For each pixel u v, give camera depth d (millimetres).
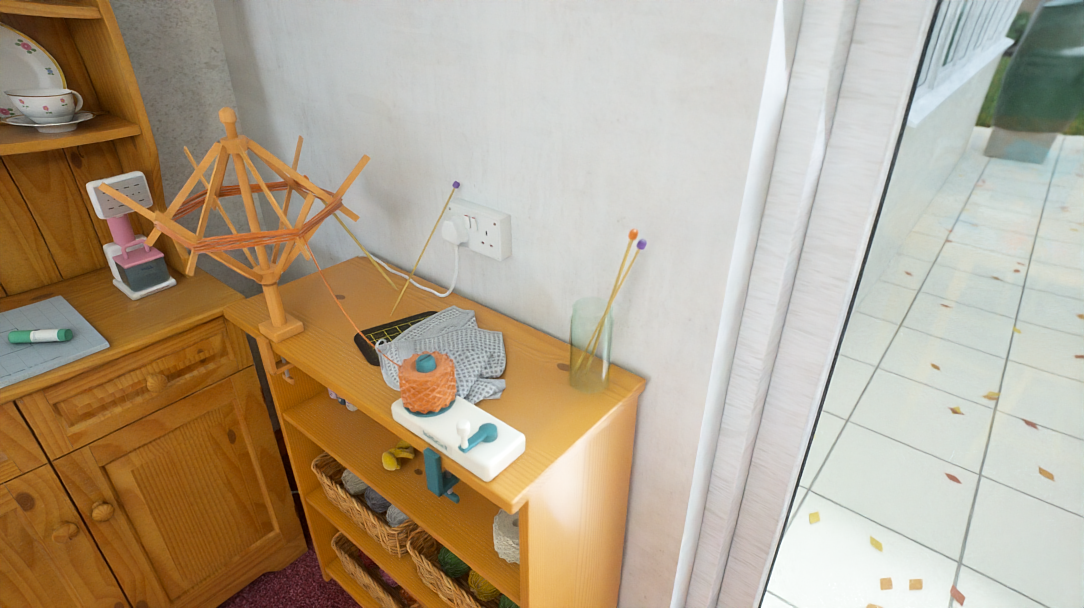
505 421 919
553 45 902
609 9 821
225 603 1625
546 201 1032
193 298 1337
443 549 1296
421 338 1102
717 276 873
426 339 1098
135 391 1238
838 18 727
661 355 1000
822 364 989
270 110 1519
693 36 762
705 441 1053
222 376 1379
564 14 869
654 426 1076
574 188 981
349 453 1269
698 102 791
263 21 1383
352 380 1011
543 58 922
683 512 1115
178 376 1306
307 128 1439
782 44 735
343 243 1545
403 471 1224
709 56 759
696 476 1080
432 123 1145
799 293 967
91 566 1280
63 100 1171
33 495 1152
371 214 1407
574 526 996
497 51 975
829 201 882
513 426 910
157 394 1274
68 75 1301
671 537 1164
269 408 2026
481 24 975
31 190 1315
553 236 1054
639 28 804
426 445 877
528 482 813
